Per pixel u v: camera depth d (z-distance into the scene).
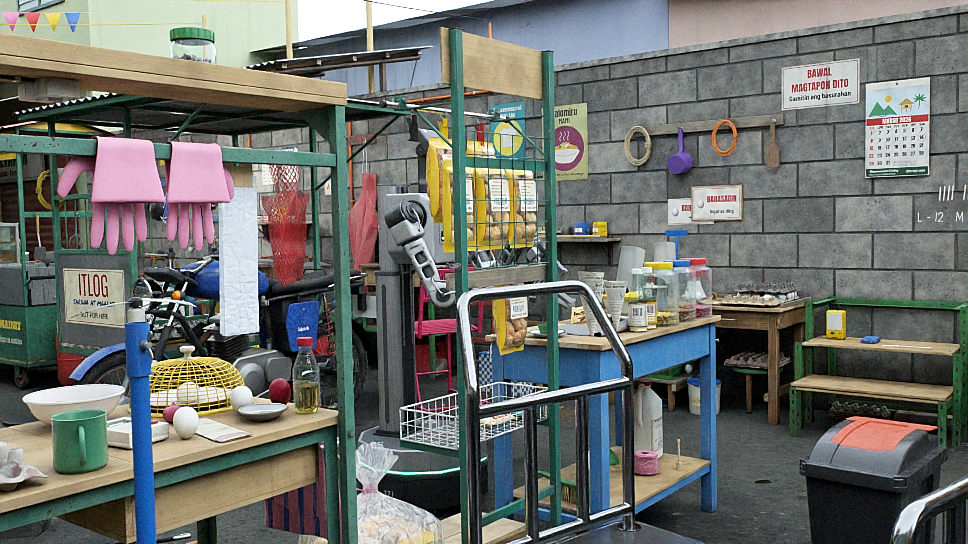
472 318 6.509
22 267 6.009
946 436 4.005
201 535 2.034
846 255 4.855
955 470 3.787
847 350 4.882
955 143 4.497
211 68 1.472
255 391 4.460
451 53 2.233
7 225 6.427
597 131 5.769
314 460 1.757
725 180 5.255
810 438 4.371
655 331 2.893
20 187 5.983
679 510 3.349
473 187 2.402
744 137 5.168
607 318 2.327
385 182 6.971
